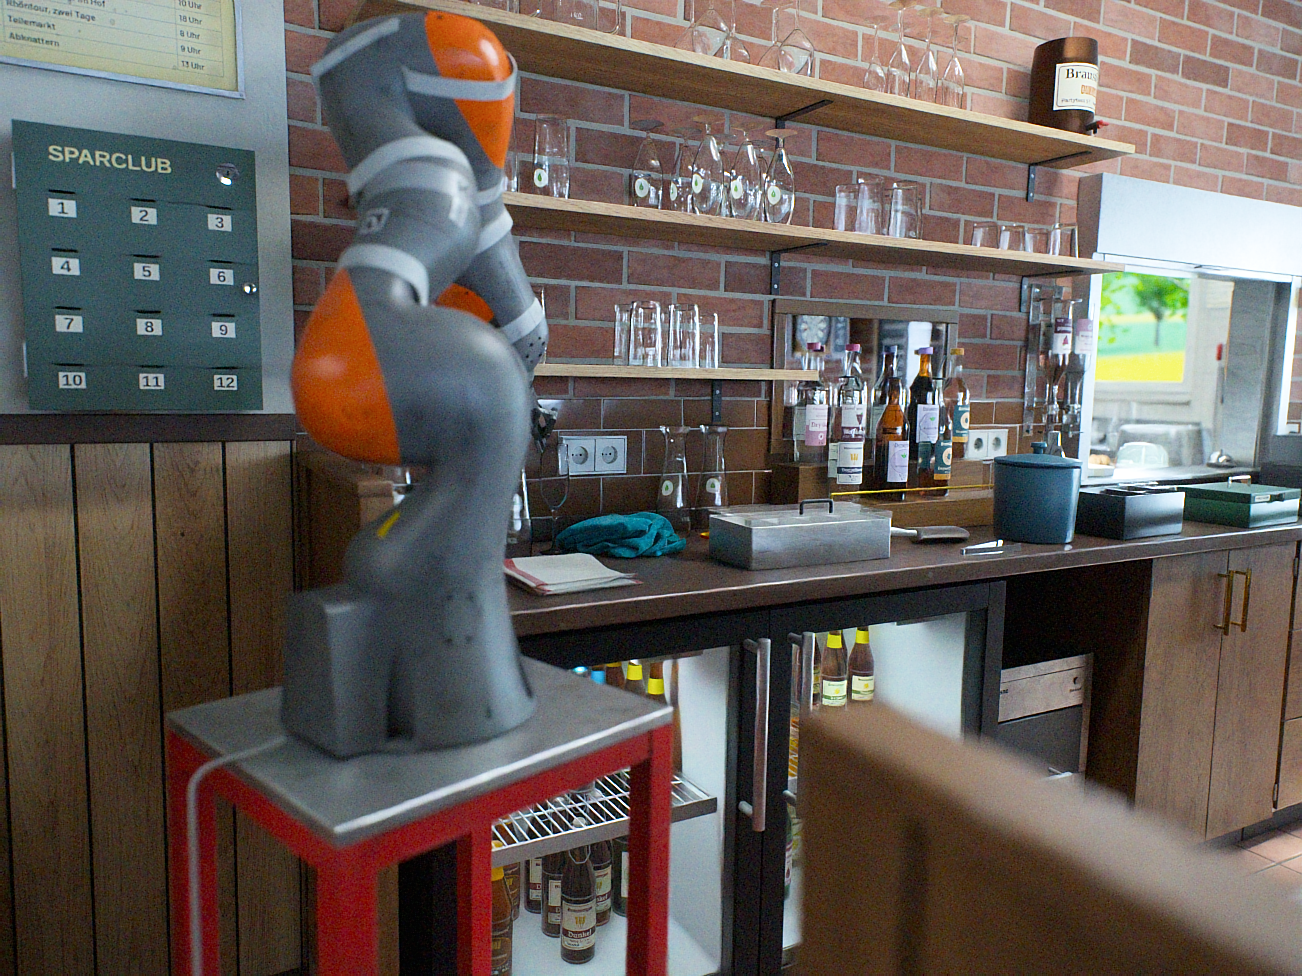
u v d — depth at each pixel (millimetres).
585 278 1971
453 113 1118
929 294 2449
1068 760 2201
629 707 1059
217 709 1033
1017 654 2181
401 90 1086
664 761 1057
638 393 2062
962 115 2141
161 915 1702
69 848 1620
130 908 1676
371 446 939
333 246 1722
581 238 1956
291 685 961
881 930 383
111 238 1473
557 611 1412
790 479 2171
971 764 367
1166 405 5564
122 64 1531
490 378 949
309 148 1685
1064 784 351
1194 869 292
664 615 1506
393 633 936
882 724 408
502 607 1012
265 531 1716
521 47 1724
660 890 1073
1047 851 306
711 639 1578
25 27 1466
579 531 1844
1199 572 2249
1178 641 2237
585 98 1931
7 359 1503
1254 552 2354
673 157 2043
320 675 915
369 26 1093
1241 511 2338
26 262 1424
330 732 909
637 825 1063
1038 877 309
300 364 931
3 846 1573
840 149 2258
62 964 1634
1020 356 2638
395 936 1355
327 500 1530
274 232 1671
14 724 1562
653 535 1827
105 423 1571
